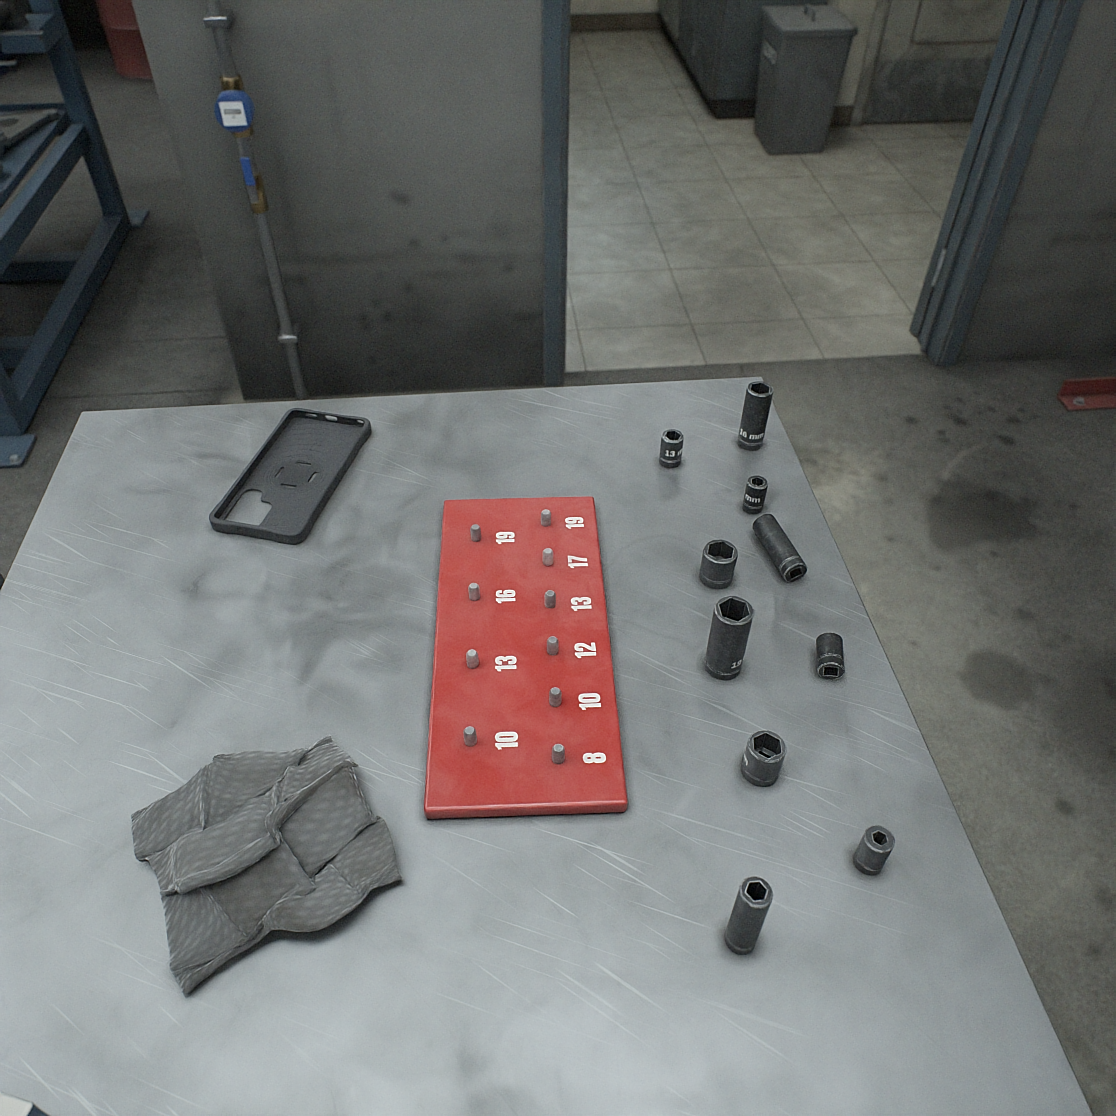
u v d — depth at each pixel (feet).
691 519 2.608
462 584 2.372
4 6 7.975
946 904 1.812
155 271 9.470
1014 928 4.638
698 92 13.298
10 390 7.300
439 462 2.788
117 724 2.109
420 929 1.774
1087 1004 4.379
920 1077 1.593
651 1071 1.599
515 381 7.971
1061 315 8.021
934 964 1.730
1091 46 6.475
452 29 6.027
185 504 2.649
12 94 13.174
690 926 1.780
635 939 1.762
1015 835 5.000
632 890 1.831
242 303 7.231
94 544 2.531
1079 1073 4.167
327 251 7.000
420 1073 1.596
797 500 2.667
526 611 2.306
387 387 7.893
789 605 2.376
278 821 1.845
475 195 6.806
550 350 7.758
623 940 1.760
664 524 2.593
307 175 6.592
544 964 1.728
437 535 2.559
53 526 2.582
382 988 1.696
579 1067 1.603
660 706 2.149
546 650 2.217
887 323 8.776
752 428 2.770
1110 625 6.075
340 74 6.152
